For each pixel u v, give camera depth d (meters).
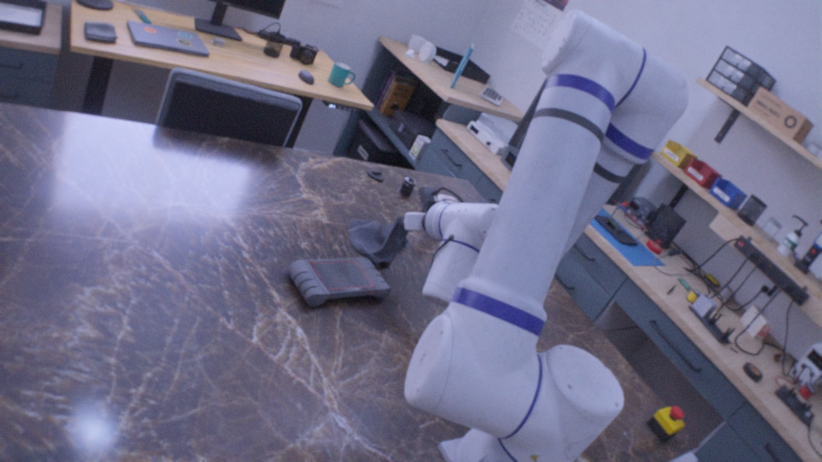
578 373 0.909
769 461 1.480
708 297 1.839
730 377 1.595
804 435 1.451
